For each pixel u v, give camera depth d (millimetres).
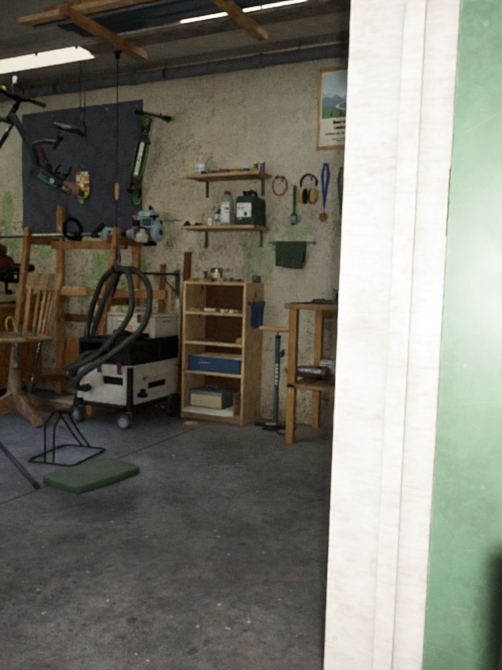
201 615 1733
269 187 4124
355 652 935
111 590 1858
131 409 3802
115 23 2903
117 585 1889
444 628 828
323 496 2731
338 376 914
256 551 2155
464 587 812
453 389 800
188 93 4339
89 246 4611
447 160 825
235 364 4034
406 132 834
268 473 3038
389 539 886
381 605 899
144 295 4367
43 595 1818
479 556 801
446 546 819
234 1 2662
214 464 3162
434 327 849
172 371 4224
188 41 3926
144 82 4404
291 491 2785
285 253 4037
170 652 1557
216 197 4306
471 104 765
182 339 4433
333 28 3663
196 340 4164
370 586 916
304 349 4100
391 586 890
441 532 820
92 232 4535
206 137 4304
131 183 4439
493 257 767
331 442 3665
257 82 4107
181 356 4437
